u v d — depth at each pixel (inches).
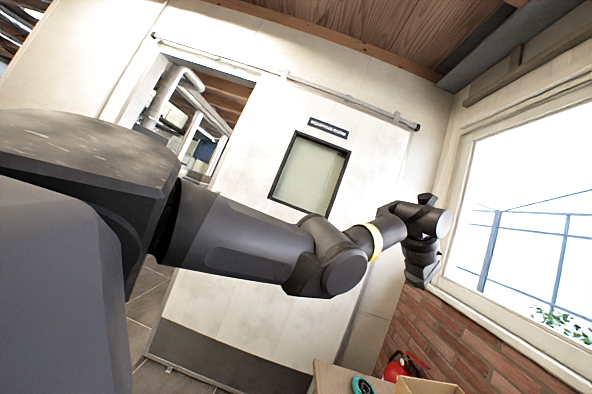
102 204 3.04
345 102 38.70
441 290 28.55
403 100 42.02
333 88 41.57
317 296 7.16
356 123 38.32
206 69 42.43
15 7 83.79
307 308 33.95
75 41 40.65
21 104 38.34
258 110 37.79
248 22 42.83
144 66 40.51
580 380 11.82
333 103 38.62
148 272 55.65
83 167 2.80
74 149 3.01
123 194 3.15
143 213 3.56
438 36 37.10
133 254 3.78
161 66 43.01
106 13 41.83
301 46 42.55
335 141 37.68
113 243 2.08
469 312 21.66
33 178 2.33
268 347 32.86
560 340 14.54
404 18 36.43
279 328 33.34
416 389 14.66
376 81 42.28
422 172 40.23
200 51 41.44
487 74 33.51
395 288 37.25
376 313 36.55
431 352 25.32
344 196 36.53
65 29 40.93
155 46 41.20
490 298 21.88
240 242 5.60
